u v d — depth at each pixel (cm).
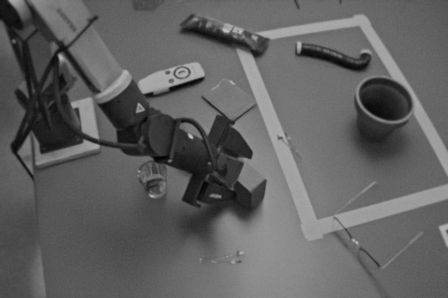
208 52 99.6
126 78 58.2
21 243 166.3
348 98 94.0
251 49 100.0
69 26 52.1
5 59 207.7
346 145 89.0
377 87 85.9
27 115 57.3
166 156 67.3
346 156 87.9
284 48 100.2
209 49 100.0
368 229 81.3
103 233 81.3
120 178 86.1
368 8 106.9
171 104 93.4
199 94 94.4
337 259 79.0
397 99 85.6
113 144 59.4
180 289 76.9
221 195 79.2
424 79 96.8
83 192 84.9
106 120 91.9
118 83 57.5
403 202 83.6
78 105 91.6
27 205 173.1
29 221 170.2
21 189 176.2
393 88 85.1
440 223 81.7
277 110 92.6
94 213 83.0
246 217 82.5
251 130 90.5
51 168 87.2
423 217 82.3
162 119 62.5
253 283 77.3
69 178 86.2
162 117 62.5
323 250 79.7
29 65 54.0
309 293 76.5
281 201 83.8
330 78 96.4
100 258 79.3
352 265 78.5
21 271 161.5
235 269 78.4
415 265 78.3
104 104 58.6
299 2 107.3
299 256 79.3
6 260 163.3
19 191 175.8
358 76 96.8
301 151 88.4
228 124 75.2
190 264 78.8
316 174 86.2
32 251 164.9
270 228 81.6
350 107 93.0
